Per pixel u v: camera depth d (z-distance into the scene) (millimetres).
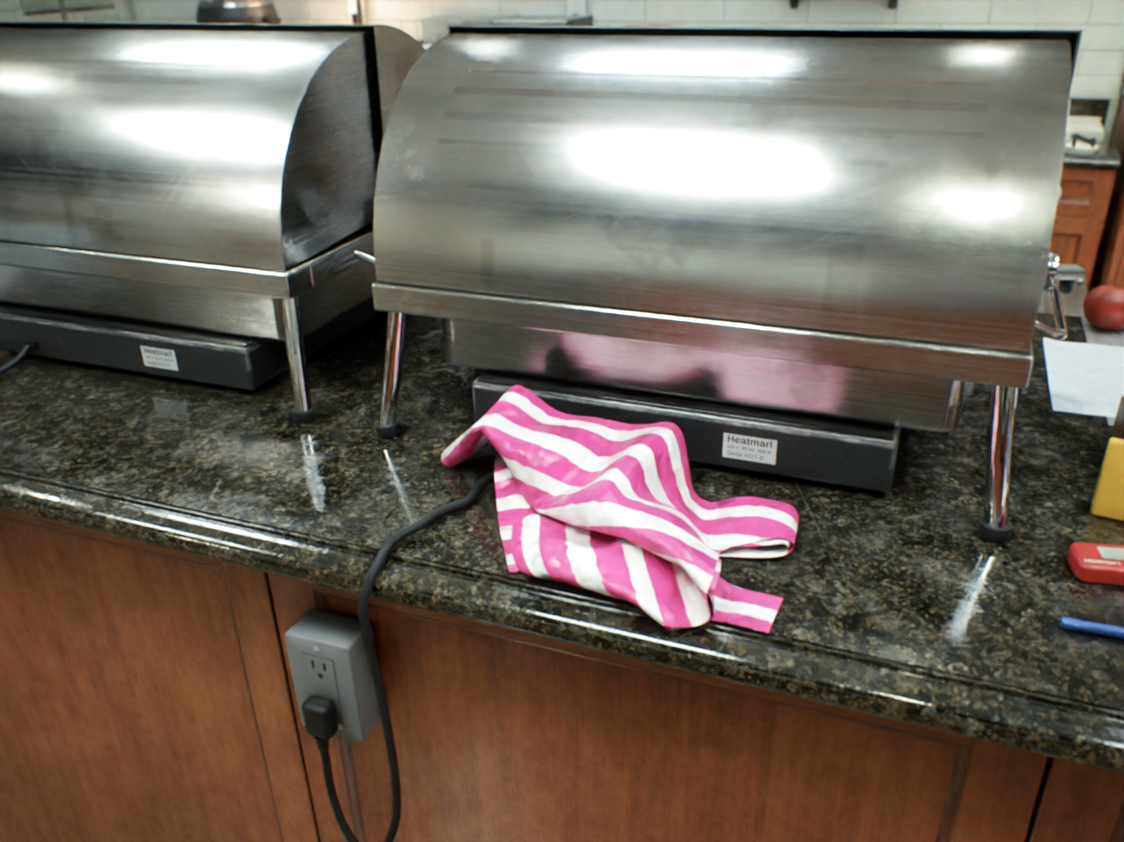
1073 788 710
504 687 894
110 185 1027
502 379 978
